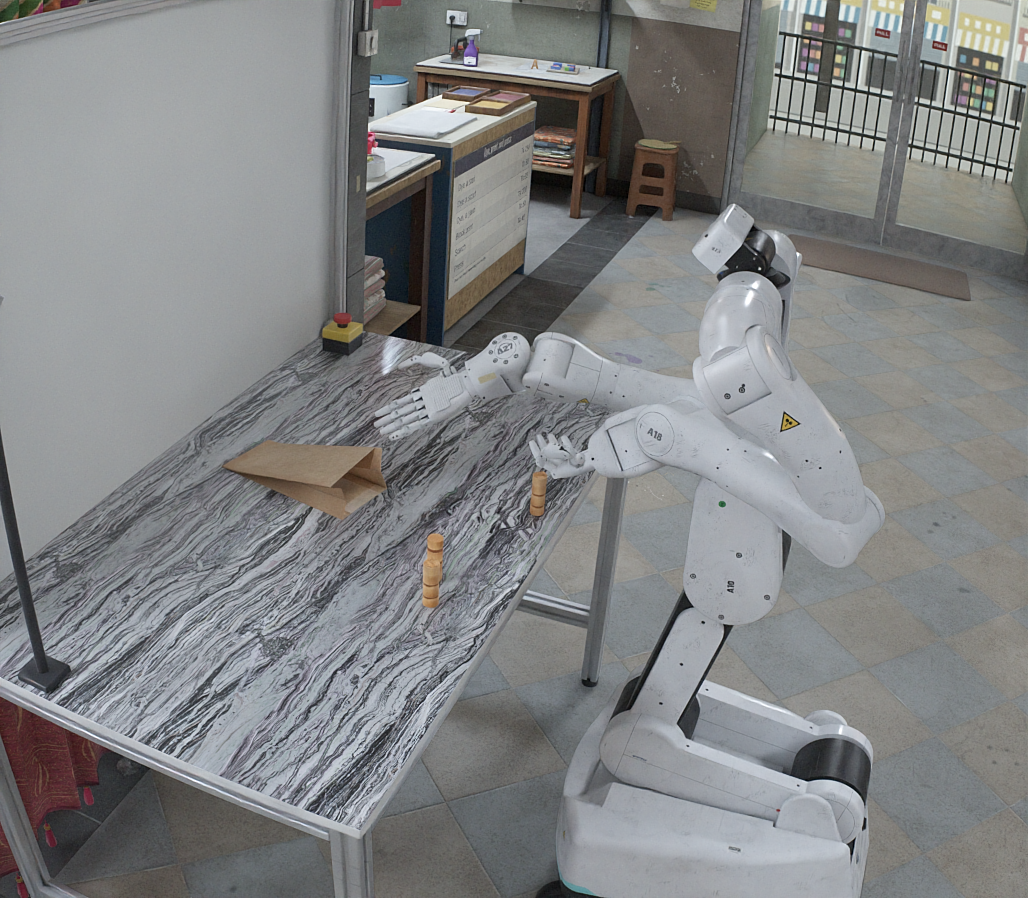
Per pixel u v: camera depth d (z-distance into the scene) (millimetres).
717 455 1550
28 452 1650
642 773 1950
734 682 2806
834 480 1389
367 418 2211
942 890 2166
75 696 1430
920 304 5473
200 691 1472
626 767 1956
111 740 1423
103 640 1544
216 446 2072
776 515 1503
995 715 2699
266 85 2059
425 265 4267
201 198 1957
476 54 6045
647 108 6393
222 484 1954
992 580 3271
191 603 1645
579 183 6129
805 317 5141
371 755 1397
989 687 2804
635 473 1648
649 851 1826
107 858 2118
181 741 1381
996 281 5986
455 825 2322
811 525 1449
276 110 2121
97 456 1836
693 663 1845
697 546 1702
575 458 1742
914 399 4424
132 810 2253
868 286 5636
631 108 6427
